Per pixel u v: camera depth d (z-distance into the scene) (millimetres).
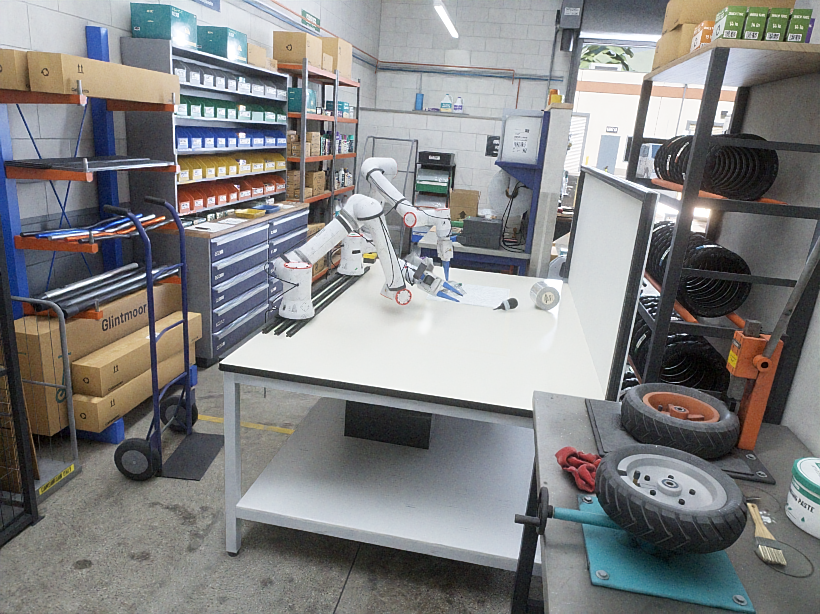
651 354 1694
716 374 1907
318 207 6447
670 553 1057
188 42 3566
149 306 2474
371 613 2036
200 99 3900
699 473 1081
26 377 2662
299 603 2053
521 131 3705
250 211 4518
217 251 3761
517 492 2395
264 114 4714
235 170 4324
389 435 2677
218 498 2581
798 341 1613
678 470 1108
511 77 9002
